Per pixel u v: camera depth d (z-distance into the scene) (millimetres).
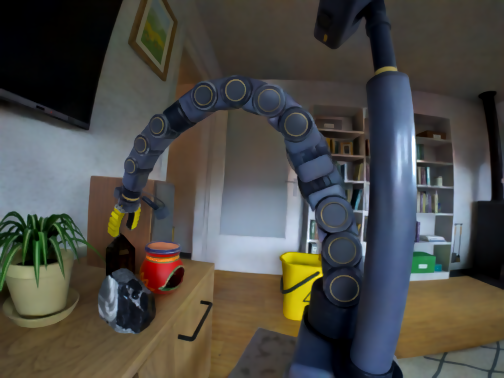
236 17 1509
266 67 2219
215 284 1756
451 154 1837
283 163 2135
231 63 2183
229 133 2191
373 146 206
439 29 1216
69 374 177
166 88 1126
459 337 832
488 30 1013
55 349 209
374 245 193
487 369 531
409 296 1467
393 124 186
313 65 2088
